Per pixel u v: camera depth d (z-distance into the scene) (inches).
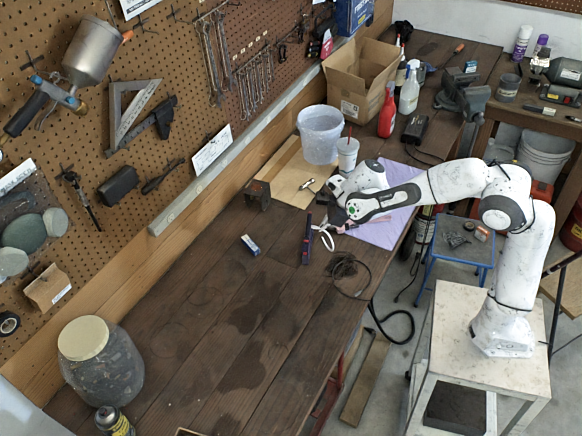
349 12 88.05
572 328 103.18
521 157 113.92
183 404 56.80
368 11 95.42
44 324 52.76
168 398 57.35
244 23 66.52
